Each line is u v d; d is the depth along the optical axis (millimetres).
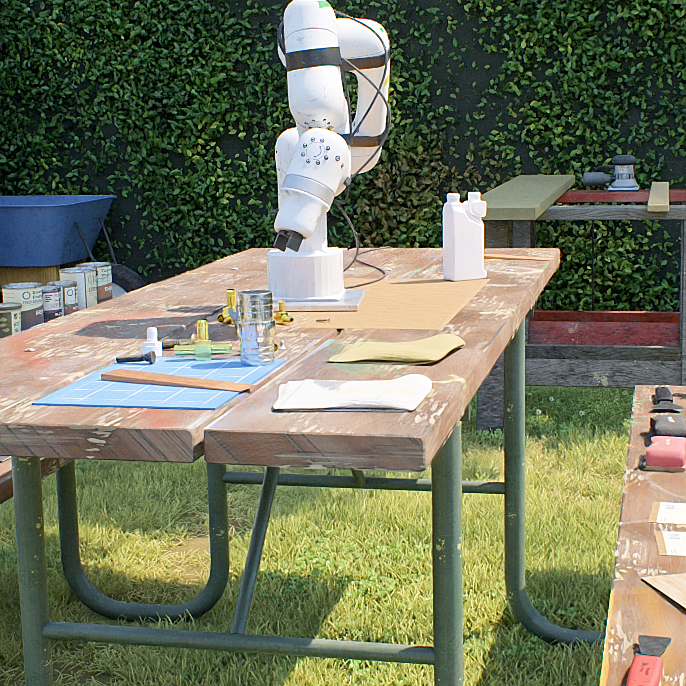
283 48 2164
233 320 2172
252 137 6587
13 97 6822
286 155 2307
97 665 2799
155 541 3554
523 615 2819
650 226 6245
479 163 6369
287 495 3959
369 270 2838
